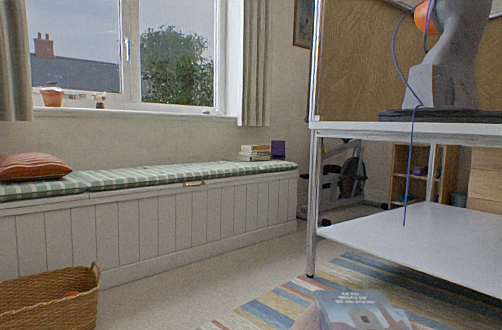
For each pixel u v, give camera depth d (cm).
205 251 186.2
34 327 108.3
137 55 214.9
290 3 275.8
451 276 121.1
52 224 135.6
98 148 189.9
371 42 184.8
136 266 160.3
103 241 149.9
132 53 212.7
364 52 181.9
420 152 300.1
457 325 130.8
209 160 240.5
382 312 72.9
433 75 115.1
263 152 235.0
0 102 153.7
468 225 184.9
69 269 134.5
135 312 134.9
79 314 115.9
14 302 124.3
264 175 209.4
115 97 210.7
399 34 199.3
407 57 208.5
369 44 184.0
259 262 184.7
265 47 252.5
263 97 257.8
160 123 212.5
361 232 167.8
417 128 120.7
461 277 120.4
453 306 144.5
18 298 125.1
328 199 342.2
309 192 162.6
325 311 72.8
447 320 133.9
